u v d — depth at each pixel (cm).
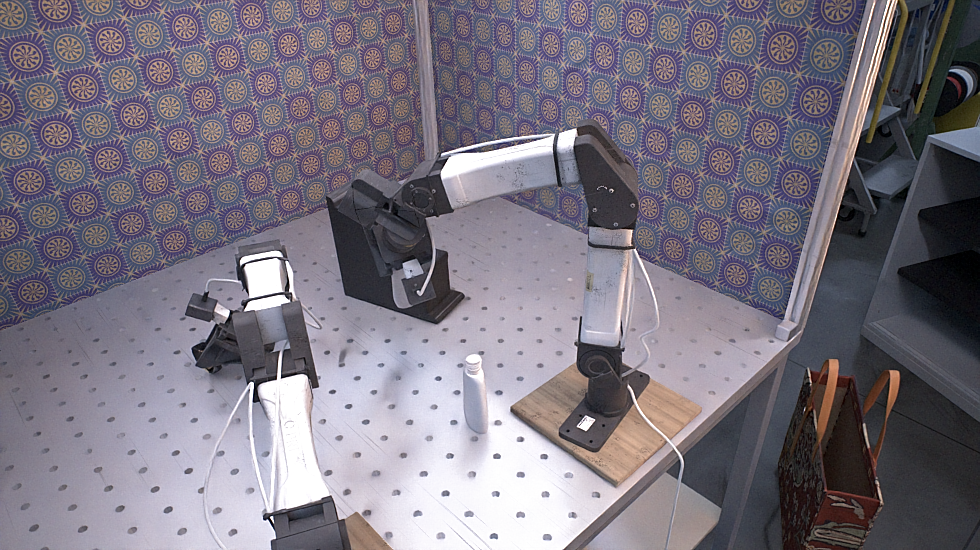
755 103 114.8
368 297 135.7
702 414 107.2
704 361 118.3
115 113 130.9
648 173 137.8
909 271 234.1
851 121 101.5
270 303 91.2
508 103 160.4
